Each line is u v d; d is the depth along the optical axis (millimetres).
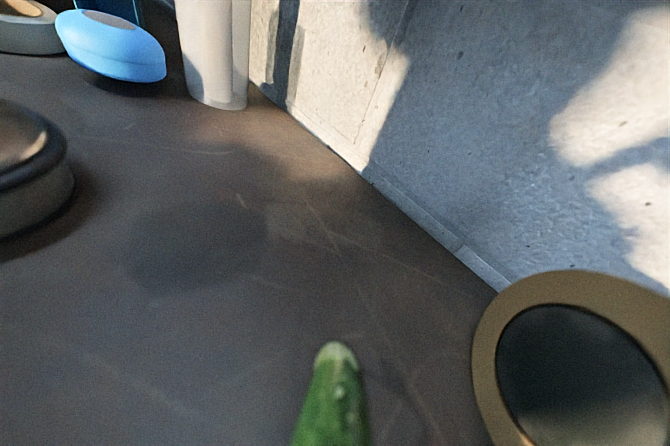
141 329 106
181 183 178
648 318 90
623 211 177
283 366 119
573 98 174
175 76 303
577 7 158
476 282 244
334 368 101
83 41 190
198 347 110
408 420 124
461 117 225
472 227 255
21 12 236
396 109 264
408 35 231
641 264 180
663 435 77
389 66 256
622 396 89
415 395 135
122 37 204
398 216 278
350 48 276
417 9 218
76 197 136
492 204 234
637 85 153
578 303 115
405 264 218
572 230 200
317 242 192
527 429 115
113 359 96
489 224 242
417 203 292
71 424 80
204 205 172
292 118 364
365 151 312
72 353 92
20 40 205
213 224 163
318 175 270
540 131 192
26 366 86
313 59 316
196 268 136
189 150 209
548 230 211
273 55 363
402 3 225
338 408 84
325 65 307
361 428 82
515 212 223
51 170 113
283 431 101
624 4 147
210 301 127
